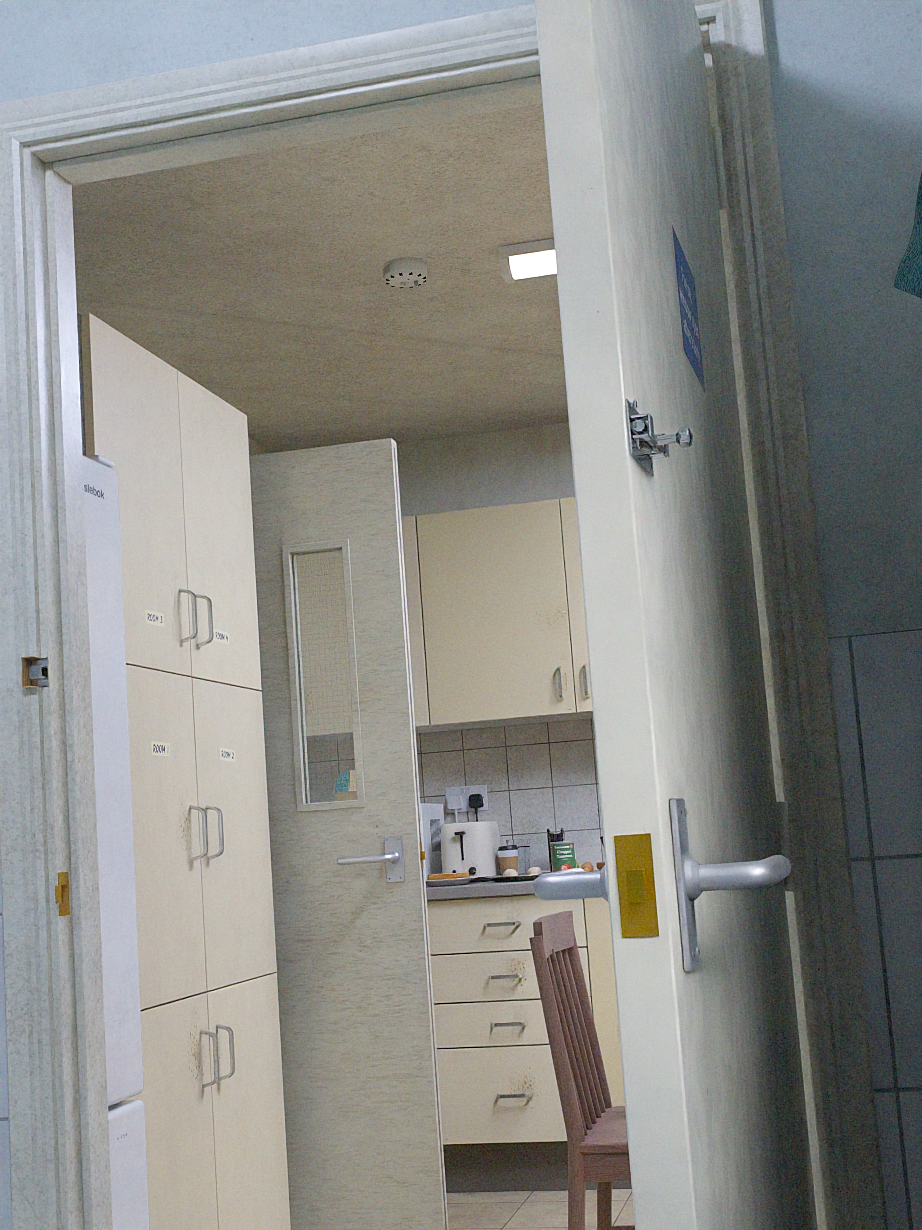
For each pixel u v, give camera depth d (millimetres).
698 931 1057
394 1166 3552
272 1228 3345
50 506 2094
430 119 2127
